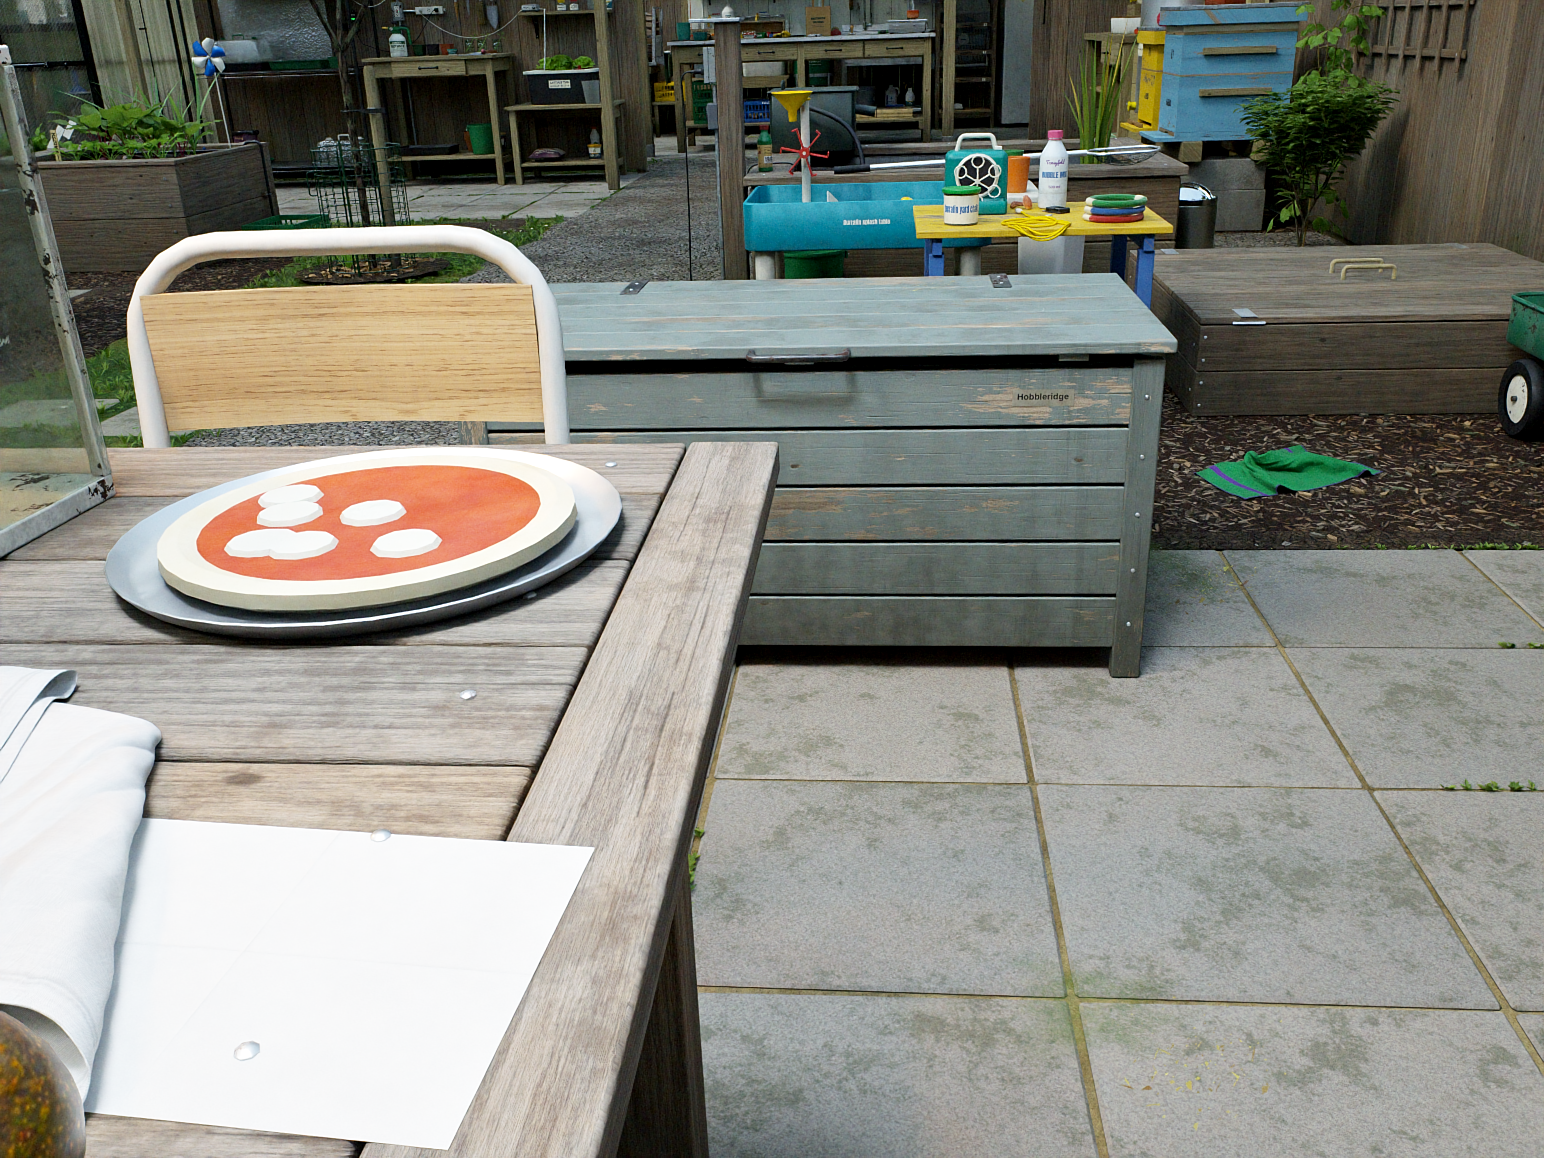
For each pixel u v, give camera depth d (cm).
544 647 57.1
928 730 197.4
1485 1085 129.3
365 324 114.5
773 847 170.7
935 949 150.9
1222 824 172.2
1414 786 179.4
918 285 232.3
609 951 38.1
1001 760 188.8
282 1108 32.9
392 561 62.6
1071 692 207.1
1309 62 629.2
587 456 82.5
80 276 618.9
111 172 609.1
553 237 682.3
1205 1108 127.7
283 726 51.3
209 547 65.2
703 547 67.4
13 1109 25.5
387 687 54.1
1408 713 197.4
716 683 53.7
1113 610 206.7
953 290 227.0
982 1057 135.2
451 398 116.2
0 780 47.2
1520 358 332.5
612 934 38.8
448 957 38.1
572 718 51.1
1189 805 176.5
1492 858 163.5
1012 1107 128.9
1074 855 166.9
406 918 39.8
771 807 179.5
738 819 177.0
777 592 210.1
